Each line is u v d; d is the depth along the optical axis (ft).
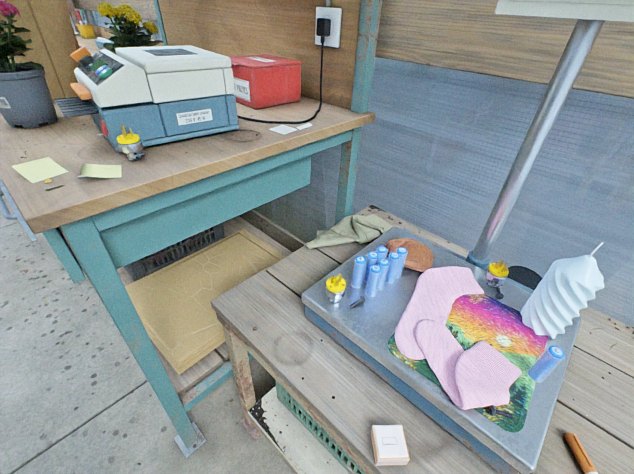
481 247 2.187
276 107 2.882
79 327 4.325
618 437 1.604
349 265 2.158
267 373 3.916
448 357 1.572
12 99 2.035
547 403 1.454
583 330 2.140
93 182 1.608
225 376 3.162
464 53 2.296
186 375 3.040
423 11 2.363
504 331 1.760
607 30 1.772
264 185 2.534
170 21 4.341
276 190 2.663
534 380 1.533
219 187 2.083
